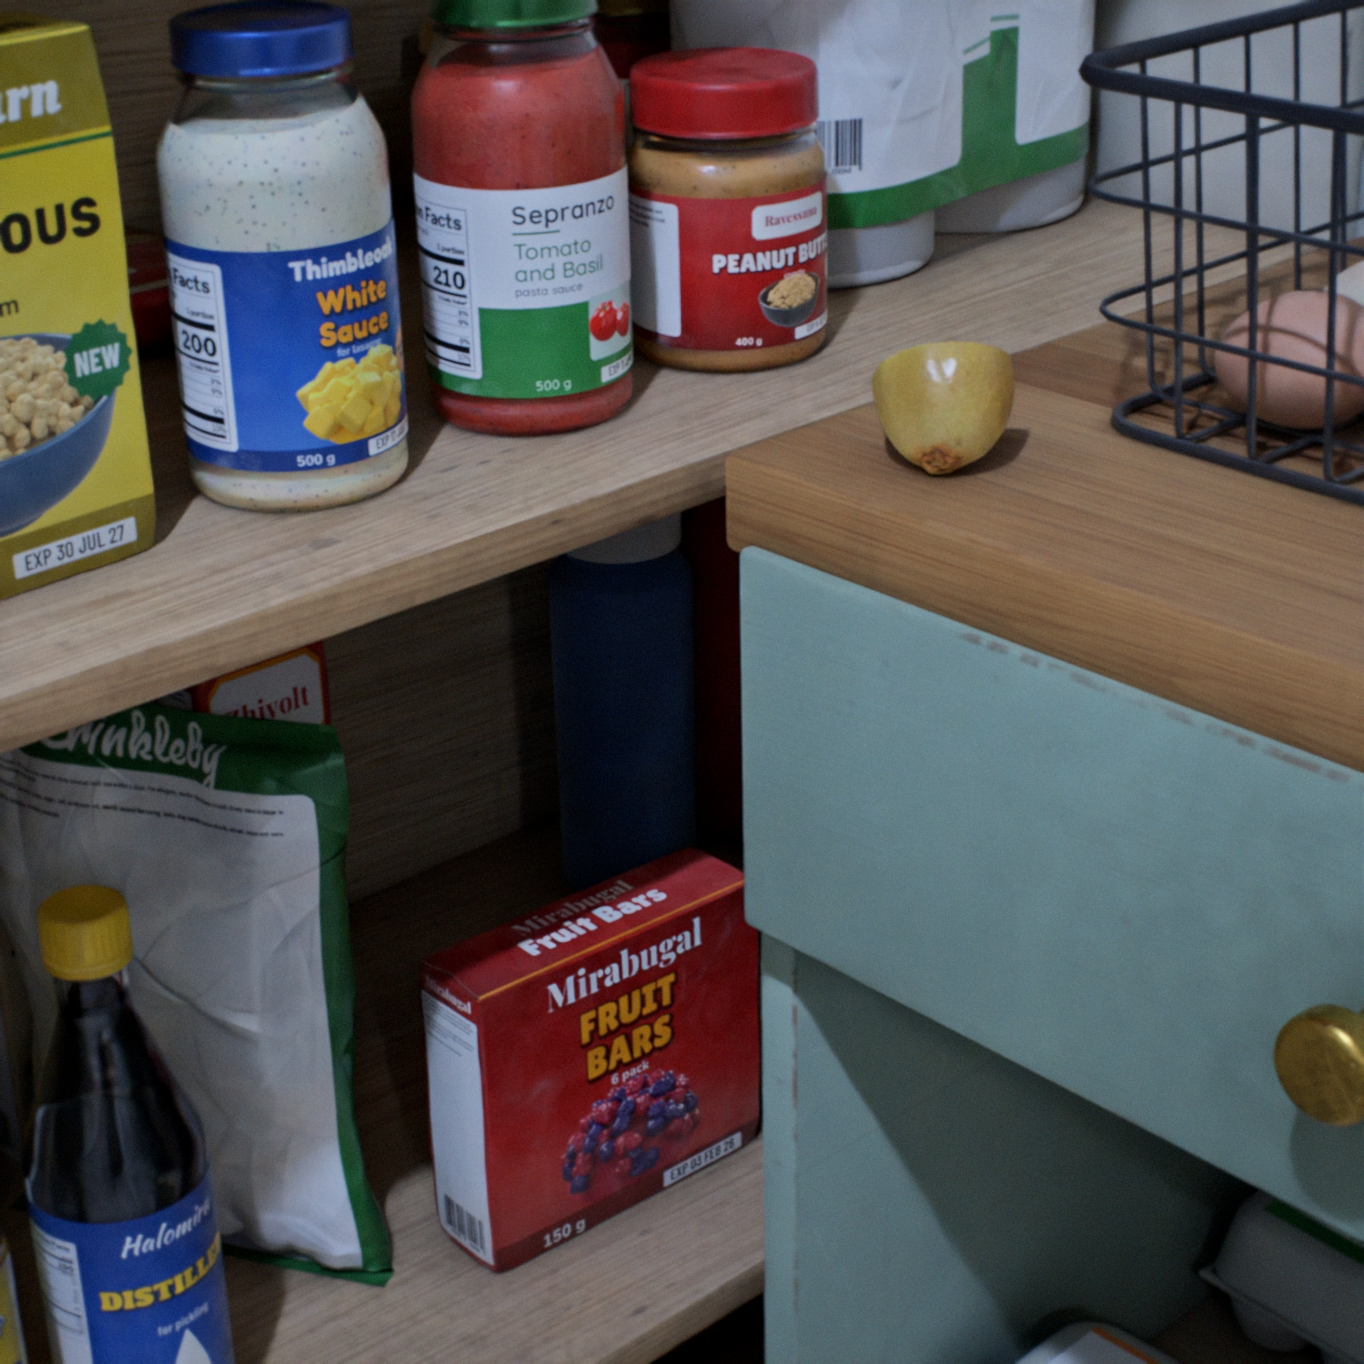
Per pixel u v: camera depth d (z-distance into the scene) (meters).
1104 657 0.739
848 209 1.078
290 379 0.847
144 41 1.127
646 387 0.984
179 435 0.946
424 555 0.837
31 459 0.800
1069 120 1.165
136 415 0.823
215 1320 0.954
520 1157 1.058
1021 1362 1.062
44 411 0.798
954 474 0.812
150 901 1.016
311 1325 1.048
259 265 0.830
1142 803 0.738
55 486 0.809
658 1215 1.109
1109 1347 1.068
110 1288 0.920
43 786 1.022
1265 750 0.699
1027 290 1.090
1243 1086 0.742
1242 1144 0.750
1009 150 1.141
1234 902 0.723
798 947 0.877
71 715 0.761
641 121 0.972
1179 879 0.736
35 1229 0.926
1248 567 0.737
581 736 1.316
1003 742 0.773
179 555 0.839
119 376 0.815
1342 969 0.702
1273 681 0.696
